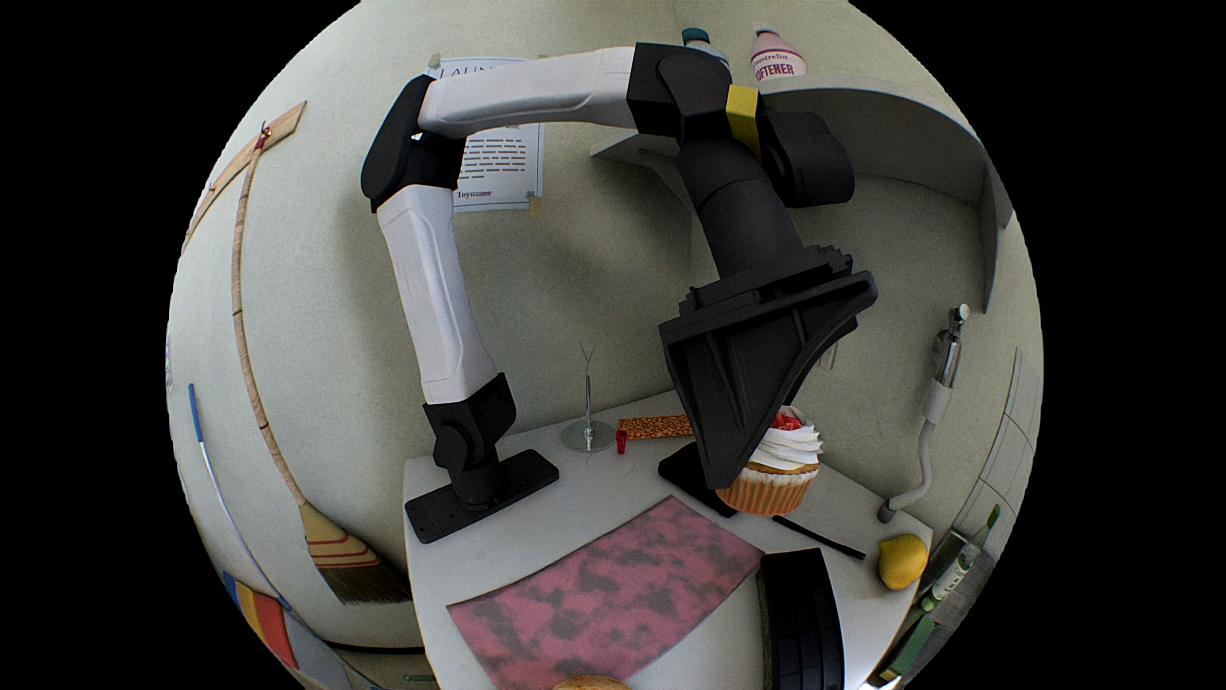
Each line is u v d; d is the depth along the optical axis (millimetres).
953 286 164
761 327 123
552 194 419
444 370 241
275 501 270
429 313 229
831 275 113
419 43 178
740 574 226
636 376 622
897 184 196
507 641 164
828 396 387
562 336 511
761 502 131
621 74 126
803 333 103
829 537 242
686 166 163
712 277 558
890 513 220
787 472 124
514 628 178
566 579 234
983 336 123
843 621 134
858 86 74
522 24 244
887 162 166
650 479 375
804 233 367
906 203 196
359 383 355
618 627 186
